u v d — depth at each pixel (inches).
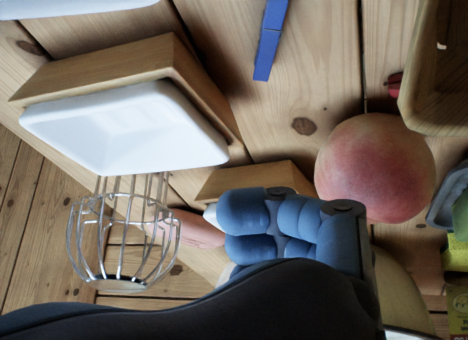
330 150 13.46
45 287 48.50
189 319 3.56
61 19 11.93
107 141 14.89
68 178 53.16
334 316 3.80
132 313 3.53
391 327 20.81
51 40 12.69
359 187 12.81
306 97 13.86
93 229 49.76
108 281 16.00
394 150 12.65
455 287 30.78
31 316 3.36
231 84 13.63
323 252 4.86
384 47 11.75
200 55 12.66
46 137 13.32
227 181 17.67
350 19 11.02
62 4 8.54
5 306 49.17
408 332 21.09
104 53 12.40
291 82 13.29
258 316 3.62
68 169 20.06
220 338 3.47
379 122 13.12
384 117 13.33
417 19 6.29
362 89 13.80
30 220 52.59
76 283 47.80
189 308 3.71
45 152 18.80
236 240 6.48
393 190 12.64
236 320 3.58
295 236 5.98
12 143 57.65
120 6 8.33
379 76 12.74
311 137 15.86
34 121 12.47
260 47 11.34
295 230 5.89
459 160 16.37
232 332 3.51
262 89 13.71
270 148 16.79
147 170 14.48
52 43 12.79
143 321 3.44
